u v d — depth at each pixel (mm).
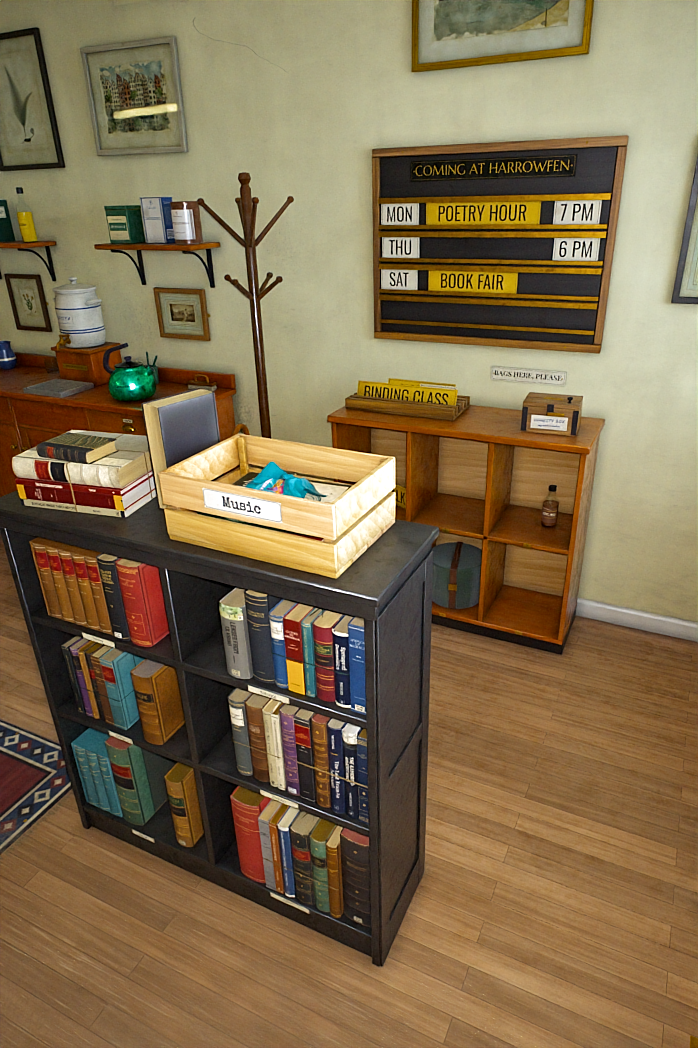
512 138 2442
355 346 3039
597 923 1787
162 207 3036
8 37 3152
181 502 1369
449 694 2615
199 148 2983
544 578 3059
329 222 2861
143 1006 1628
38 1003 1639
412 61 2463
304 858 1671
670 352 2497
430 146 2545
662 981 1653
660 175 2295
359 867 1604
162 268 3320
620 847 1992
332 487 1463
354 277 2911
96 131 3149
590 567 2974
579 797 2159
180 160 3046
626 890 1869
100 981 1682
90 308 3383
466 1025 1575
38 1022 1601
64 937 1785
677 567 2807
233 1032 1573
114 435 1693
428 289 2767
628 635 2934
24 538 1697
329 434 3285
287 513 1254
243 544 1337
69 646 1773
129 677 1778
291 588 1296
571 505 2866
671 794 2161
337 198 2805
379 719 1354
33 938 1784
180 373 3469
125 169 3187
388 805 1508
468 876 1918
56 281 3649
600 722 2460
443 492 3107
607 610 3001
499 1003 1616
